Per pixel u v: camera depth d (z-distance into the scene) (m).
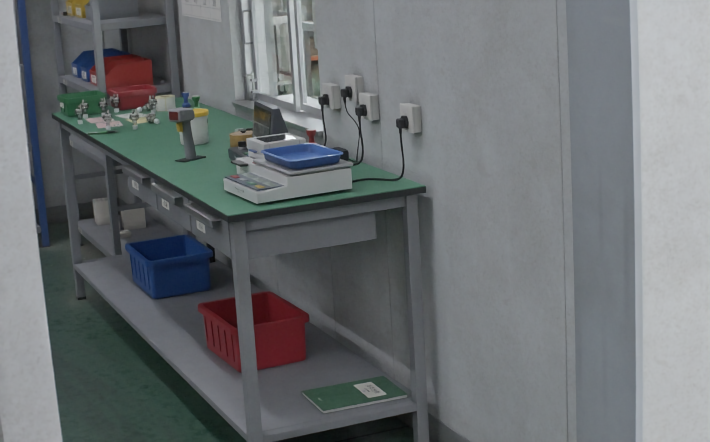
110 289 6.113
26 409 2.177
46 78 8.130
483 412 4.291
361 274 5.042
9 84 2.076
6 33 2.060
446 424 4.553
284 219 4.245
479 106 4.035
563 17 3.545
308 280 5.561
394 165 4.642
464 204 4.213
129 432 4.917
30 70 7.514
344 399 4.583
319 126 5.288
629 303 2.691
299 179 4.274
